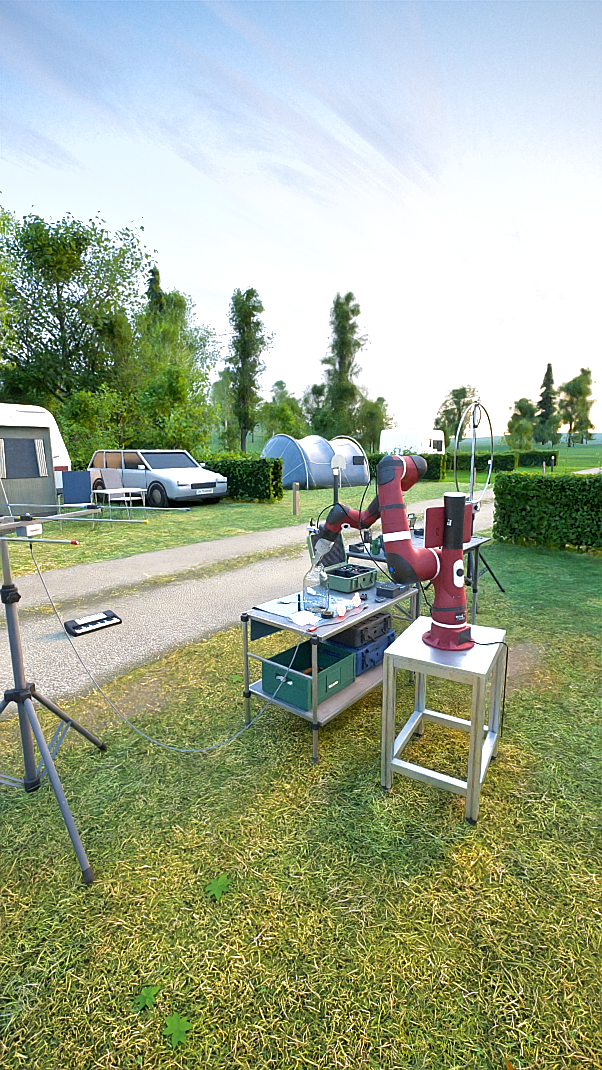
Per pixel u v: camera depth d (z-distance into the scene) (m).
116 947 1.332
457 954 1.297
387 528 1.831
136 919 1.412
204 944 1.338
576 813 1.808
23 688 1.702
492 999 1.199
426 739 2.279
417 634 2.006
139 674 2.973
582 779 1.994
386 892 1.490
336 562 2.888
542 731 2.336
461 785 1.766
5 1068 1.069
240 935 1.361
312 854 1.632
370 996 1.207
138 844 1.676
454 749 2.170
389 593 2.523
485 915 1.409
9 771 2.075
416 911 1.429
